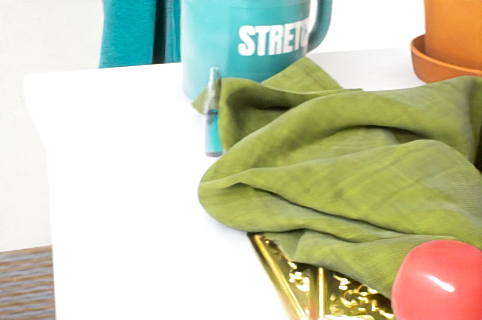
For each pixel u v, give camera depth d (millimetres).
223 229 406
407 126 428
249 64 523
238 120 474
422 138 439
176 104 551
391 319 337
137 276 366
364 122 427
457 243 248
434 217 367
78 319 567
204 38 525
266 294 358
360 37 1046
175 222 410
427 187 382
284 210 385
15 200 1497
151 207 423
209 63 529
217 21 516
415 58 607
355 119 427
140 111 538
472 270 235
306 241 368
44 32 1403
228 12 512
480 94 480
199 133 510
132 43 1300
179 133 508
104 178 450
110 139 496
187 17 533
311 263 365
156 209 421
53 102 546
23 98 1433
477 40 570
